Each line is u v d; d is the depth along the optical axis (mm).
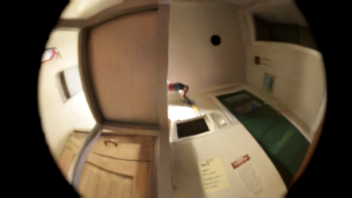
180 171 277
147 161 276
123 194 112
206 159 312
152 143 359
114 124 286
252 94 1560
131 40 196
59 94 252
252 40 1398
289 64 662
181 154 358
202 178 233
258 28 1526
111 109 274
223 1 1066
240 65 1986
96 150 273
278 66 943
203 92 2067
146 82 255
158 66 210
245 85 2011
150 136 400
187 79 1974
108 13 115
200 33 1575
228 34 1618
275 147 471
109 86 238
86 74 188
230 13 1367
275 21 789
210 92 2005
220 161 285
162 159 196
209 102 1635
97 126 243
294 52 464
